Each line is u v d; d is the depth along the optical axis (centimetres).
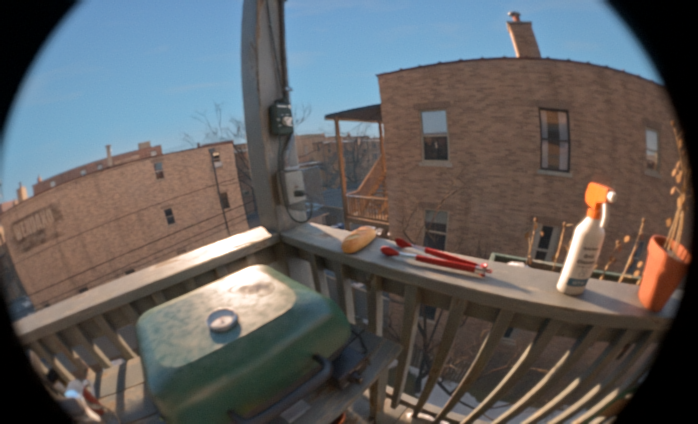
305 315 34.2
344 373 36.7
